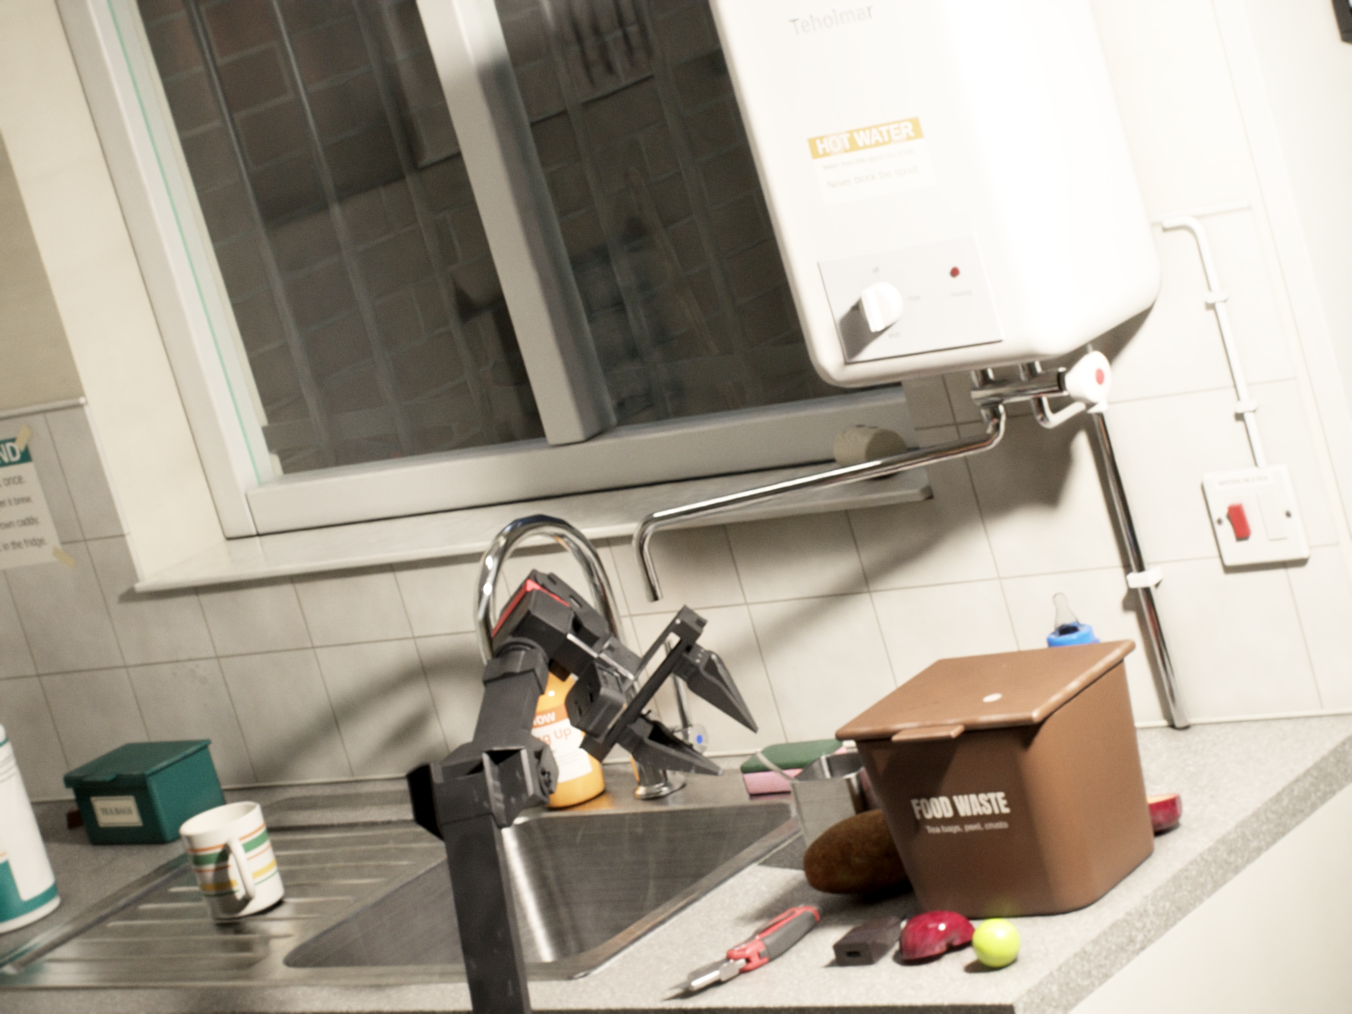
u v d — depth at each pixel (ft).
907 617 11.936
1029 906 10.085
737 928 10.730
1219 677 11.302
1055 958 9.734
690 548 12.383
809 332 10.975
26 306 13.970
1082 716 10.029
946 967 9.905
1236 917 10.325
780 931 10.384
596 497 13.074
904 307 10.723
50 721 14.607
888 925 10.163
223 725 14.020
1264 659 11.186
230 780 14.094
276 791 13.864
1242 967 10.323
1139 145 10.910
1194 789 10.778
